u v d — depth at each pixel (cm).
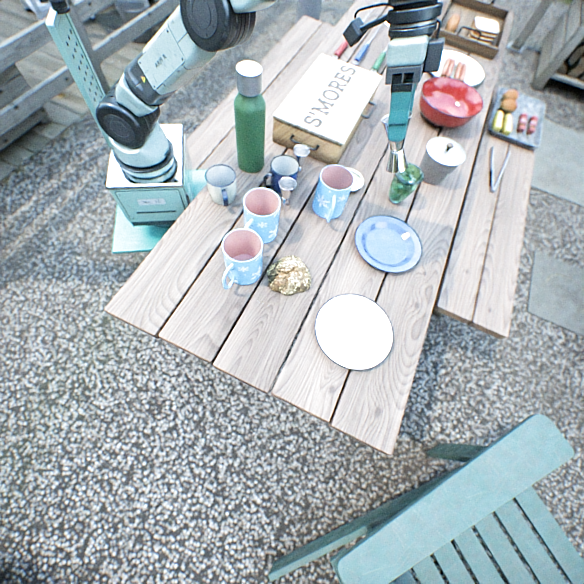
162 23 258.1
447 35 136.8
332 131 93.2
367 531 100.2
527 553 91.9
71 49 69.0
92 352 141.5
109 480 121.6
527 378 155.0
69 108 206.2
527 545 92.5
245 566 114.2
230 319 75.5
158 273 78.9
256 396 139.8
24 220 167.3
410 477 131.5
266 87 164.4
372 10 146.8
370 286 83.0
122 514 117.4
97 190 180.0
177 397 136.6
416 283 84.6
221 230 86.2
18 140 190.5
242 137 84.7
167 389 137.7
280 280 77.8
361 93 102.5
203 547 115.4
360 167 101.6
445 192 100.2
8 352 138.2
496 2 331.7
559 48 242.8
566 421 147.6
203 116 214.8
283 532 119.5
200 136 144.4
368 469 131.4
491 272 126.4
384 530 75.3
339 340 75.4
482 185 147.5
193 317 74.9
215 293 78.0
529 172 154.5
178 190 87.9
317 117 95.3
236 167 96.7
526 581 90.0
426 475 132.4
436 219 95.0
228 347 72.5
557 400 151.6
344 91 102.1
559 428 145.9
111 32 246.3
